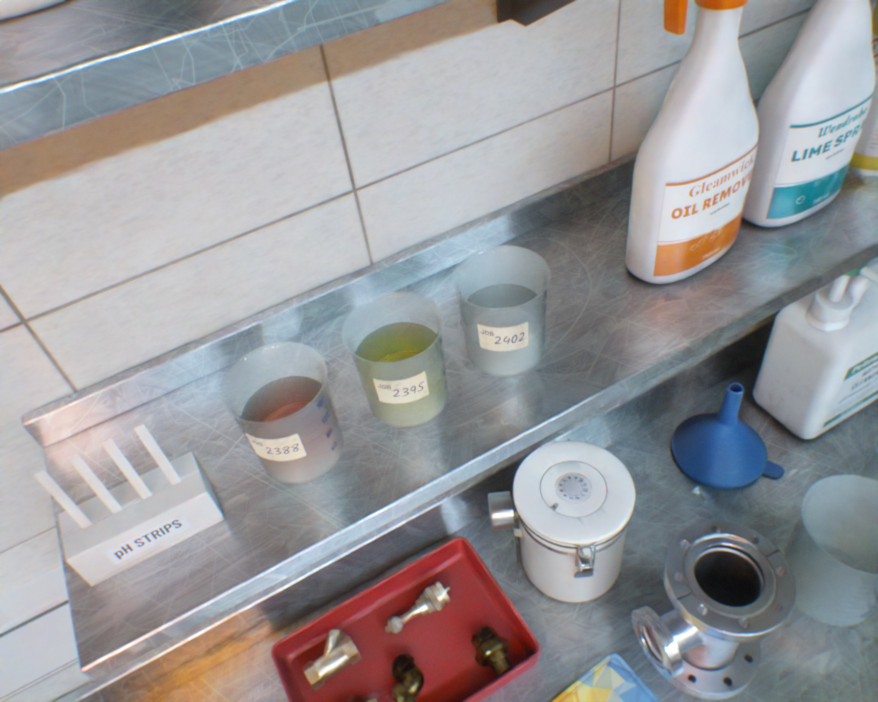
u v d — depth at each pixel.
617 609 0.812
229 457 0.503
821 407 0.882
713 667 0.734
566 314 0.563
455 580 0.856
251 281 0.547
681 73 0.480
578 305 0.569
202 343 0.547
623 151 0.661
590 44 0.569
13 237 0.442
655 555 0.852
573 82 0.583
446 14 0.493
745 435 0.894
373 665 0.797
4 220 0.434
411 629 0.821
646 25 0.585
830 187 0.597
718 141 0.494
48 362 0.505
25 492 0.563
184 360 0.544
